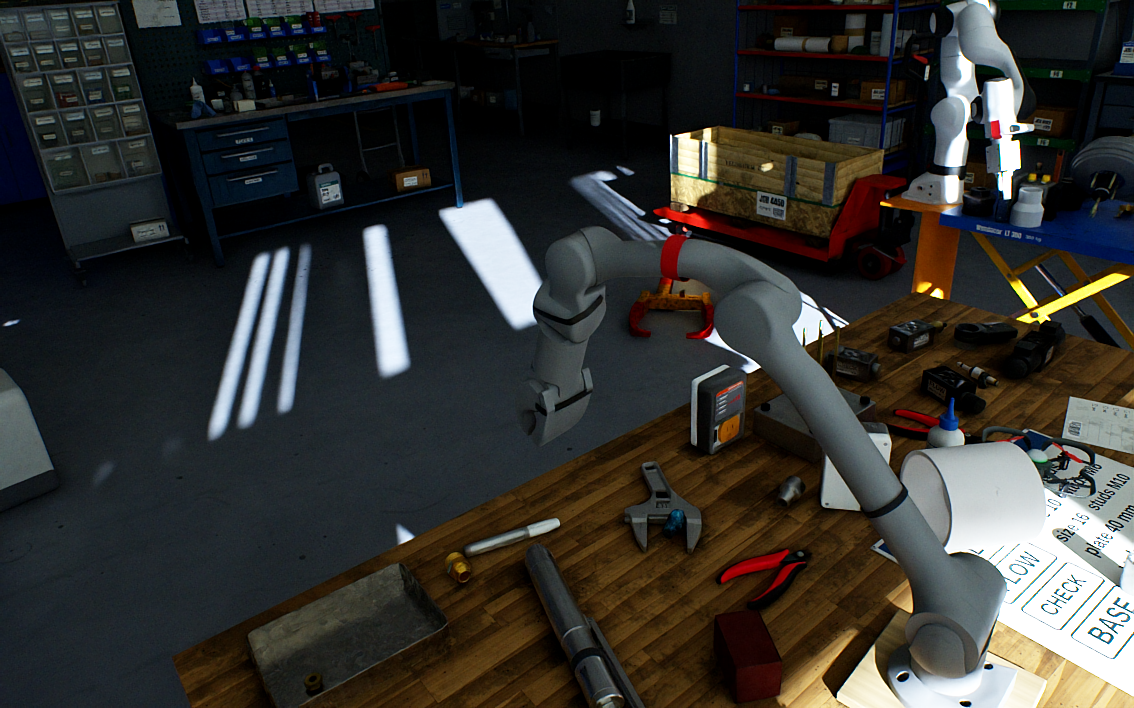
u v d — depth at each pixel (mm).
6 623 2207
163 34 4931
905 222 3910
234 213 5361
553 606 922
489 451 2853
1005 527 951
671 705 829
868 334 1599
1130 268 2269
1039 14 4677
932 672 742
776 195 4282
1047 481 1083
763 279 785
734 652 823
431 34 9366
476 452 2852
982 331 1499
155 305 4393
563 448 2842
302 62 5334
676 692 843
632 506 1109
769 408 1266
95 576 2364
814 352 1540
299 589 2260
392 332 3865
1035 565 979
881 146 5071
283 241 5353
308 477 2771
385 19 11162
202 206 4745
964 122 2817
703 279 821
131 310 4345
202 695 877
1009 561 988
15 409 2625
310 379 3457
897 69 5467
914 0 4904
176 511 2635
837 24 5722
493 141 8109
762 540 1054
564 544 1070
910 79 5415
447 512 2543
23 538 2552
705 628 921
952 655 724
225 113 4729
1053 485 1120
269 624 930
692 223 4775
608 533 1085
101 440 3087
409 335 3821
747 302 758
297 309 4213
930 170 2971
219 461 2899
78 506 2695
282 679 888
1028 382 1389
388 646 922
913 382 1412
